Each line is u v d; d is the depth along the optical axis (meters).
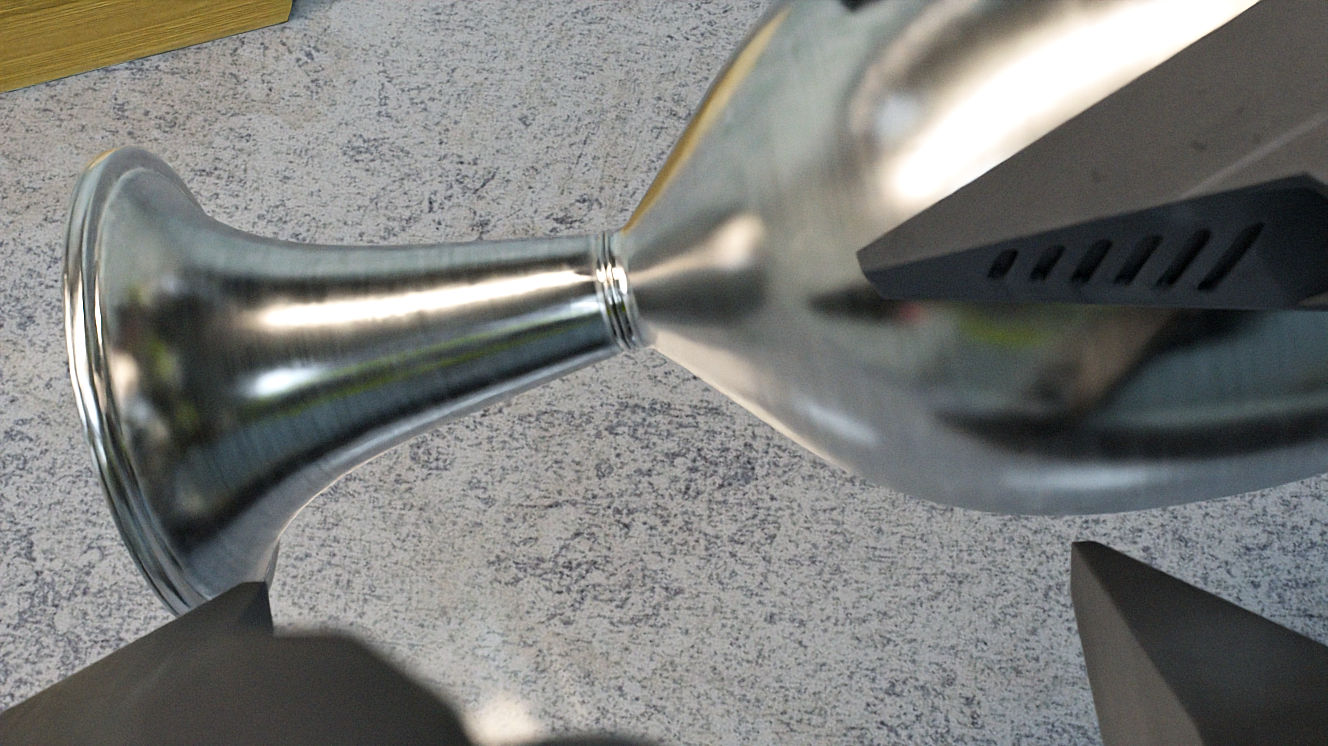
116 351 0.235
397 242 0.501
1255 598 0.468
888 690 0.455
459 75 0.523
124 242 0.243
